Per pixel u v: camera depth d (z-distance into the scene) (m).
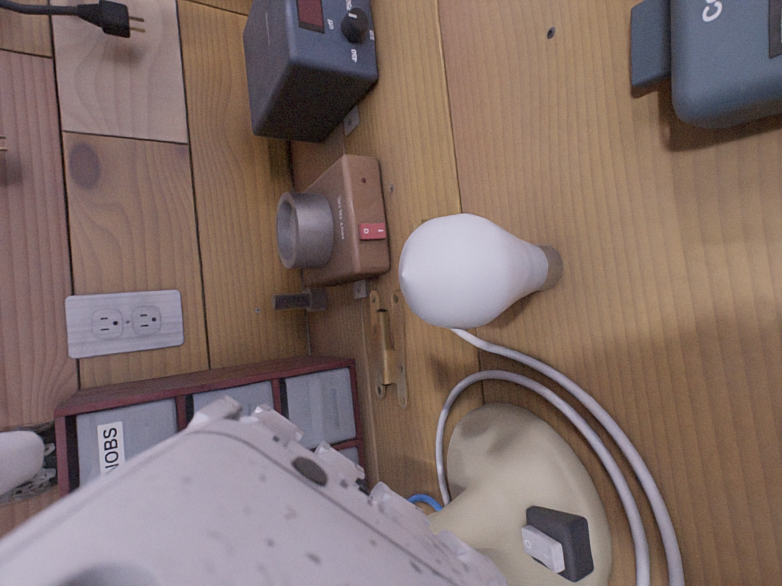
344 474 0.089
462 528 0.234
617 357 0.209
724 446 0.173
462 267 0.182
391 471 0.420
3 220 0.454
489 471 0.256
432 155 0.327
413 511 0.105
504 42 0.258
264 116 0.429
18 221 0.460
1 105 0.463
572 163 0.223
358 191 0.377
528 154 0.247
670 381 0.189
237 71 0.594
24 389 0.449
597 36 0.207
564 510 0.222
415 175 0.349
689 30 0.145
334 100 0.411
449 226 0.191
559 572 0.213
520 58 0.248
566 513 0.220
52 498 0.452
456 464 0.293
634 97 0.194
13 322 0.450
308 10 0.352
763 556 0.165
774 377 0.158
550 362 0.244
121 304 0.494
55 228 0.475
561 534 0.210
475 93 0.282
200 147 0.560
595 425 0.222
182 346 0.526
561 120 0.227
